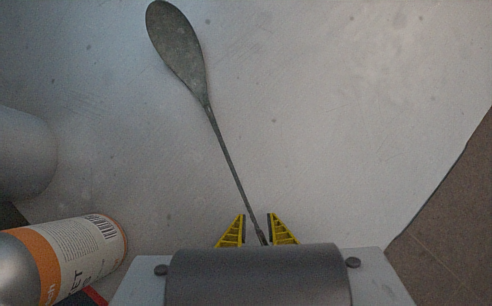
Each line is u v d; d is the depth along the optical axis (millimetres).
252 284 91
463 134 262
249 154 275
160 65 279
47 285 167
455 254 1131
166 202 280
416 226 1140
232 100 275
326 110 270
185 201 279
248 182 275
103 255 236
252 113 274
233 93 275
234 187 276
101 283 286
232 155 276
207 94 266
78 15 283
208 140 277
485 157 1117
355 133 269
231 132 275
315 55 270
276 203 274
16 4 288
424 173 265
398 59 265
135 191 282
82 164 285
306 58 270
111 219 275
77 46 284
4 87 290
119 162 282
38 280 160
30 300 156
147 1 279
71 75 284
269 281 91
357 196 270
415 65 264
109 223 266
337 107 269
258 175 275
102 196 284
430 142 265
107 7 281
